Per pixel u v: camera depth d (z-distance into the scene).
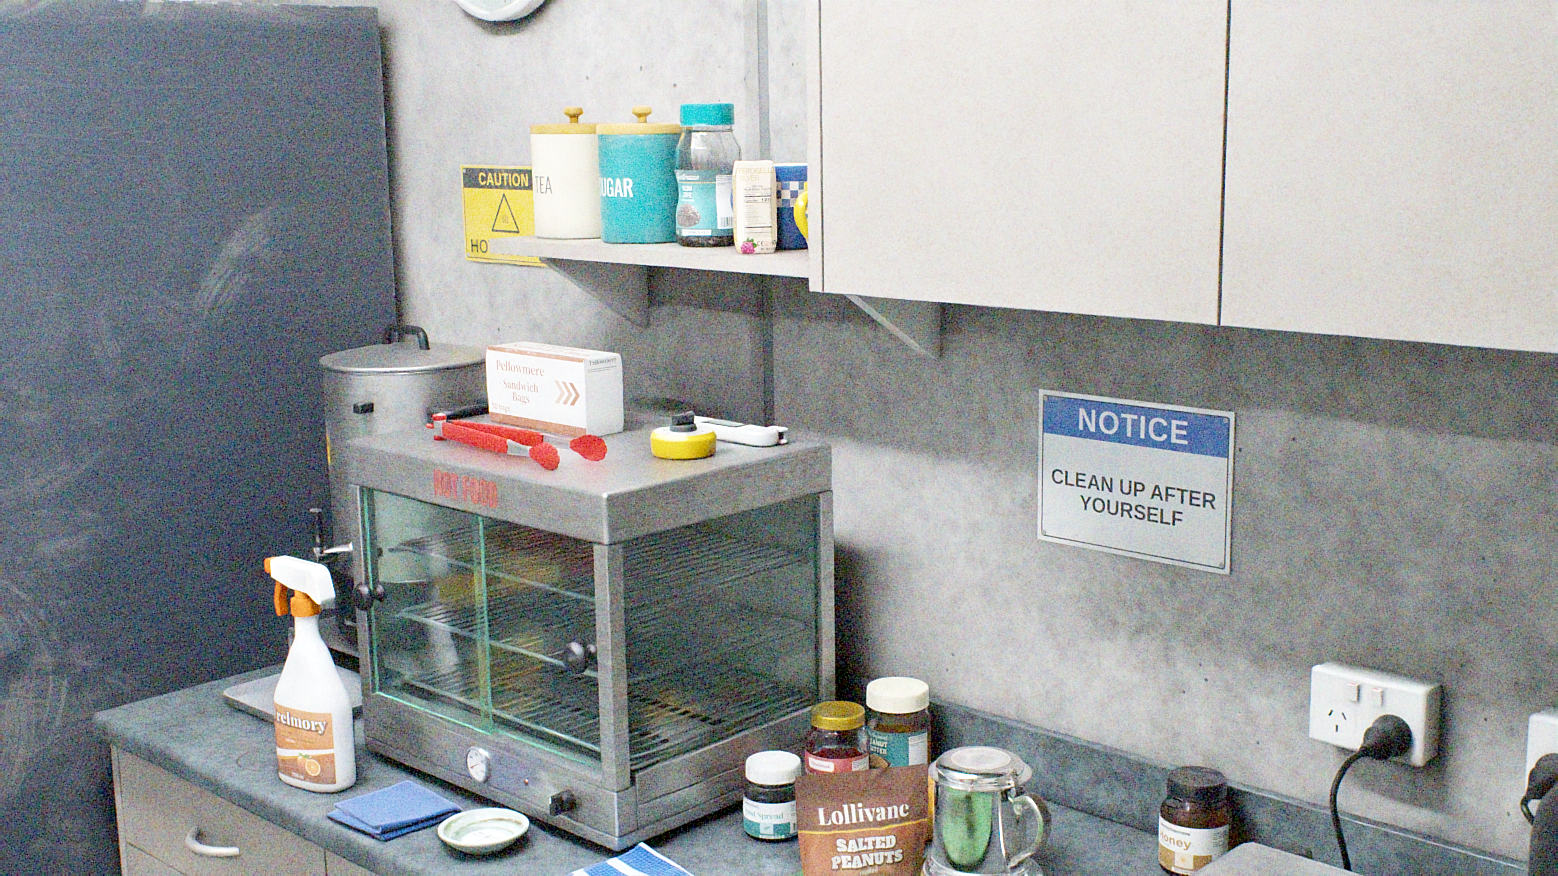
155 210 2.432
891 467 2.139
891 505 2.148
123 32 2.371
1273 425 1.782
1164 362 1.857
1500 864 1.671
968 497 2.064
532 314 2.570
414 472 2.030
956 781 1.791
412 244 2.747
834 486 2.209
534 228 2.532
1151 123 1.484
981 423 2.035
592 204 2.248
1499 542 1.642
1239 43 1.418
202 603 2.554
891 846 1.634
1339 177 1.378
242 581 2.596
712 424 2.077
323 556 2.375
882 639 2.191
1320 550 1.767
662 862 1.862
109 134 2.374
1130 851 1.894
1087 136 1.528
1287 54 1.392
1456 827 1.713
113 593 2.455
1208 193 1.457
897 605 2.166
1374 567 1.730
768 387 2.281
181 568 2.524
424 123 2.679
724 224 2.098
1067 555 1.980
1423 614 1.703
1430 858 1.718
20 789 2.393
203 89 2.462
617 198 2.160
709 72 2.251
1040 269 1.582
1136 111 1.492
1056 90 1.543
